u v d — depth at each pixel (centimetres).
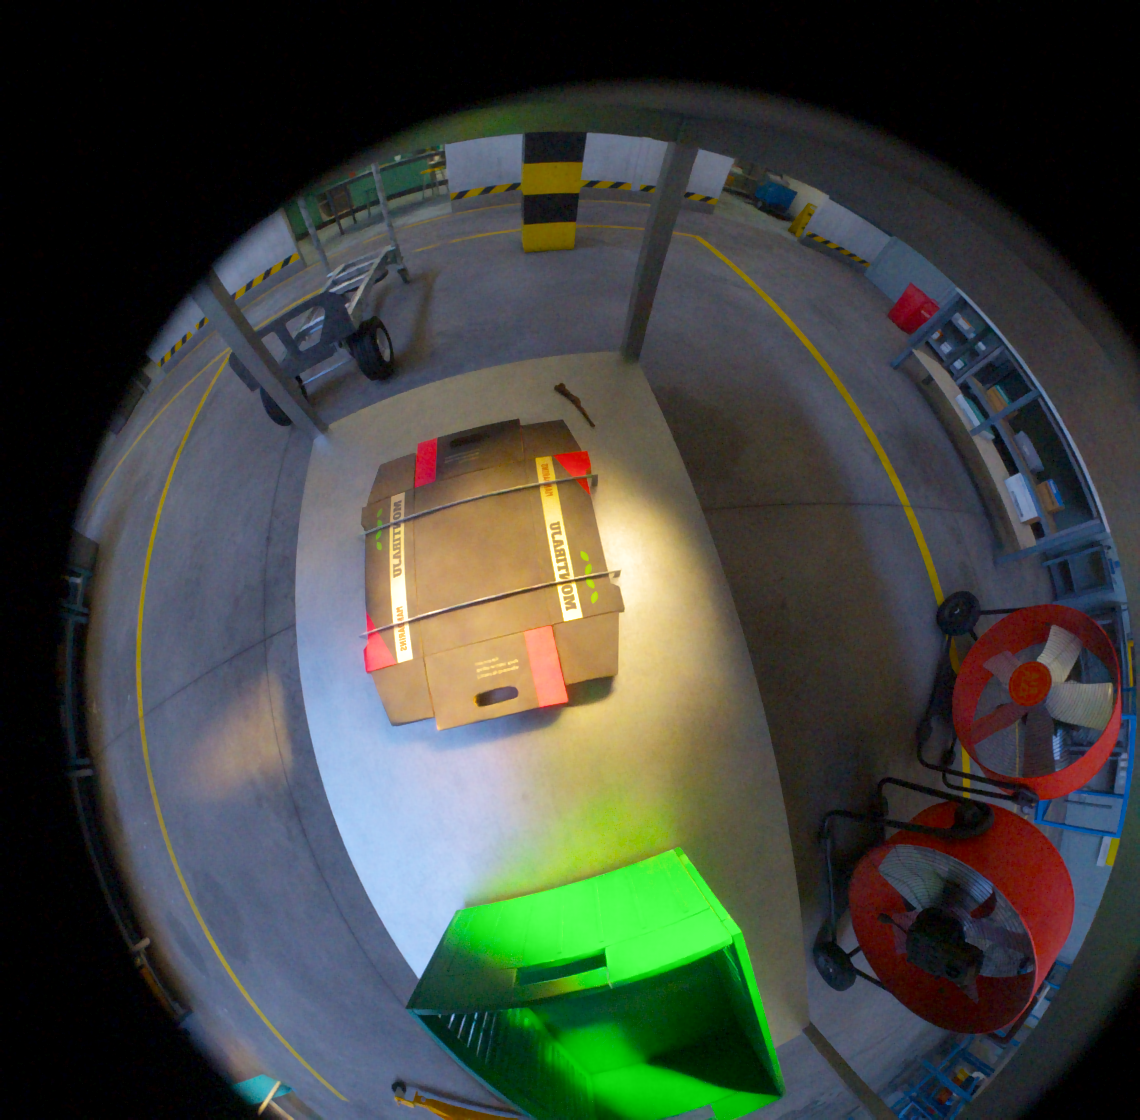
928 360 113.5
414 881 40.4
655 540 53.3
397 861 40.2
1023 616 71.2
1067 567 155.3
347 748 40.3
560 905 38.8
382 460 44.5
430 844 41.9
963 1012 29.6
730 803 52.0
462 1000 20.8
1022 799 53.5
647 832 48.9
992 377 145.0
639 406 55.5
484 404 49.4
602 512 52.0
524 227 69.5
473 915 38.4
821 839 82.5
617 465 53.3
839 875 83.0
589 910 36.7
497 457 46.4
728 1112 24.5
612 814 48.2
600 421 53.6
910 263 125.1
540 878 45.0
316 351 40.0
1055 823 92.4
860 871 70.3
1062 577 164.4
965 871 45.4
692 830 50.4
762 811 53.0
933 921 45.3
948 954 35.9
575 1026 40.6
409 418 46.0
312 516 40.8
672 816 49.9
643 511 53.4
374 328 49.4
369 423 44.0
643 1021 43.2
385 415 44.8
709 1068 36.8
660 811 49.6
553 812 46.5
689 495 55.4
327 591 41.2
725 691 53.4
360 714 41.4
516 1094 19.5
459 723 42.4
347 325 39.3
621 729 49.6
